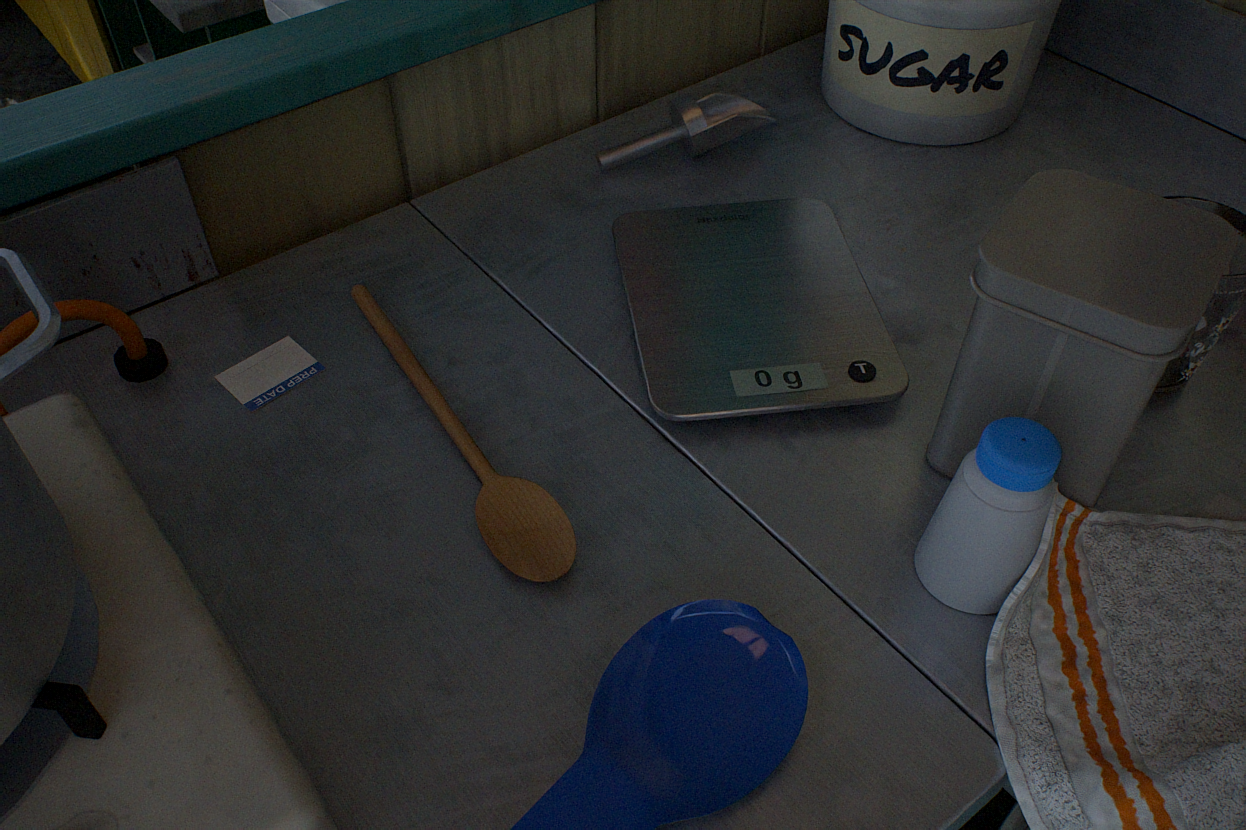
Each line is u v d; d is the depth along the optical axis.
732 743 0.523
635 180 0.867
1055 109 0.940
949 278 0.778
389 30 0.774
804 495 0.638
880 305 0.758
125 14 2.130
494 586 0.594
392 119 0.849
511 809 0.506
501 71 0.886
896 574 0.598
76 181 0.688
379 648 0.567
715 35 1.015
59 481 0.550
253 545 0.614
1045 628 0.568
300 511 0.631
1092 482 0.589
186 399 0.696
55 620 0.428
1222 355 0.720
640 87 0.994
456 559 0.606
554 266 0.790
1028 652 0.558
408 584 0.595
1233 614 0.573
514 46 0.879
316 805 0.436
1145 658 0.554
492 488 0.631
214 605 0.586
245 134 0.778
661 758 0.516
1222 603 0.578
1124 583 0.587
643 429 0.676
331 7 0.799
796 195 0.852
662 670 0.543
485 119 0.905
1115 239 0.547
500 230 0.821
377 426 0.679
